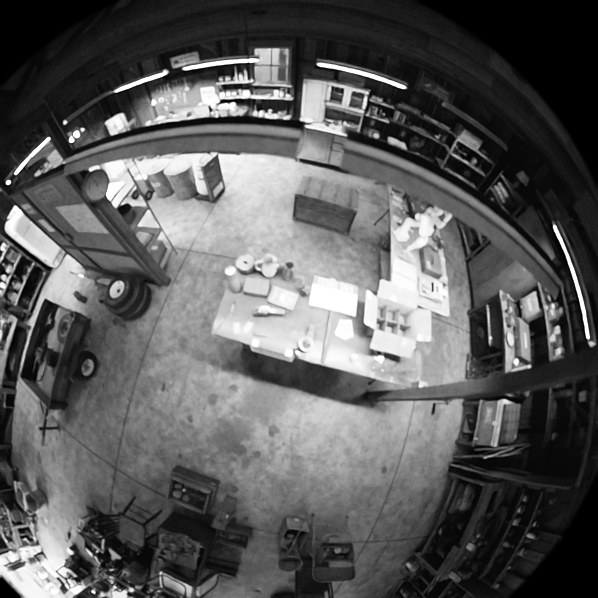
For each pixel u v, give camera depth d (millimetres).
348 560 1252
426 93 1480
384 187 3304
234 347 2522
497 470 1314
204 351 2515
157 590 1159
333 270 2774
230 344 2532
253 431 2260
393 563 1571
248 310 1850
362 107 2133
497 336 1927
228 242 2930
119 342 2565
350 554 1336
